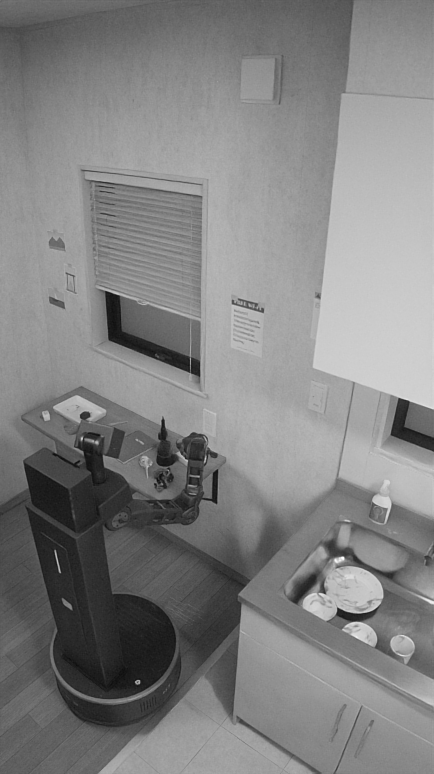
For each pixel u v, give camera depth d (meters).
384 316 1.273
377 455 1.854
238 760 1.839
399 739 1.390
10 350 2.725
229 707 2.038
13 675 2.098
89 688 1.839
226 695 2.086
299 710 1.639
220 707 2.036
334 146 1.539
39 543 1.623
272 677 1.656
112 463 2.276
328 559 1.896
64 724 1.926
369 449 1.864
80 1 1.639
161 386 2.444
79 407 2.660
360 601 1.758
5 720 1.913
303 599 1.762
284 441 2.103
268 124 1.641
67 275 2.581
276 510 2.279
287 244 1.768
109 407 2.677
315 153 1.584
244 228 1.849
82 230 2.375
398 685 1.290
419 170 1.093
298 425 2.029
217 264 1.982
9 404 2.824
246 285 1.936
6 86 2.221
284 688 1.640
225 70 1.655
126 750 1.851
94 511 1.521
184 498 1.988
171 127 1.874
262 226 1.801
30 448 3.041
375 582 1.816
